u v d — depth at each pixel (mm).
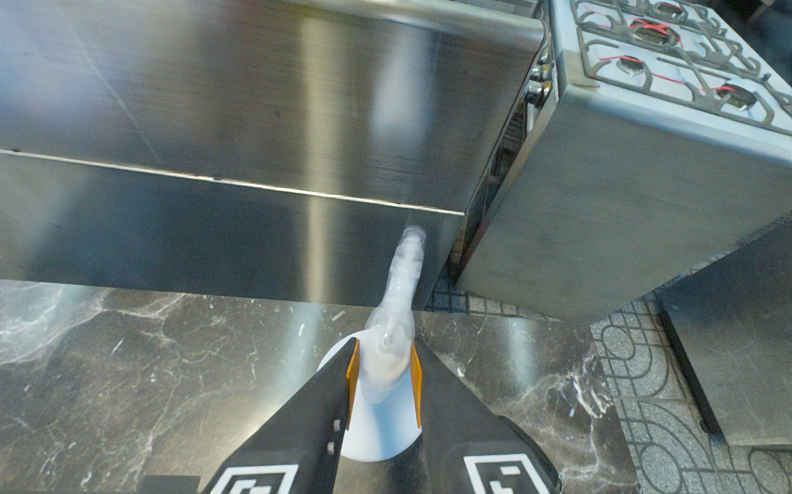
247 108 265
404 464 262
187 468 238
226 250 445
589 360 343
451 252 1318
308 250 438
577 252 899
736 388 949
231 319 305
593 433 300
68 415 244
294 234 408
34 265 501
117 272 511
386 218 375
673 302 1181
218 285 538
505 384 313
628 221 770
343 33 216
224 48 226
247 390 273
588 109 585
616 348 1189
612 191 713
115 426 245
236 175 328
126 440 241
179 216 385
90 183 343
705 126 559
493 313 1187
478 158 300
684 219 729
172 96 258
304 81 244
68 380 257
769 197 640
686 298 1134
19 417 239
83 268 504
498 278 1095
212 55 231
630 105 560
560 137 640
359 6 200
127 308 295
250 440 70
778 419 845
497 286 1138
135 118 276
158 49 228
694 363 1079
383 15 204
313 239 416
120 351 274
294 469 61
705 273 1079
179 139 293
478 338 336
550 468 267
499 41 214
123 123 281
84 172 329
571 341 352
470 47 220
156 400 259
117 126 284
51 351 266
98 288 301
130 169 323
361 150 297
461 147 290
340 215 373
